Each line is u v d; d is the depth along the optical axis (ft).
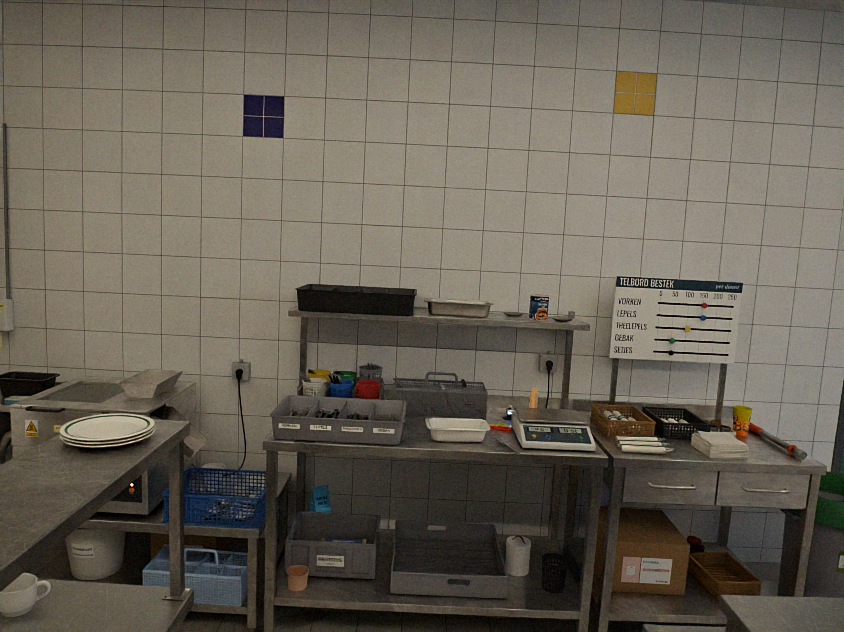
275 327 10.140
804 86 9.656
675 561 8.729
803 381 10.230
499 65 9.634
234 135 9.773
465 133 9.762
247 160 9.818
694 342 9.703
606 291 10.057
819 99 9.680
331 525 9.716
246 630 8.654
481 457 7.984
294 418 7.987
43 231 9.959
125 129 9.762
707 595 8.812
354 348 10.178
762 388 10.246
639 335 9.691
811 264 9.995
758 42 9.579
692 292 9.608
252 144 9.788
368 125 9.750
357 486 10.463
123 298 10.088
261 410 10.308
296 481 10.249
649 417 9.094
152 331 10.152
